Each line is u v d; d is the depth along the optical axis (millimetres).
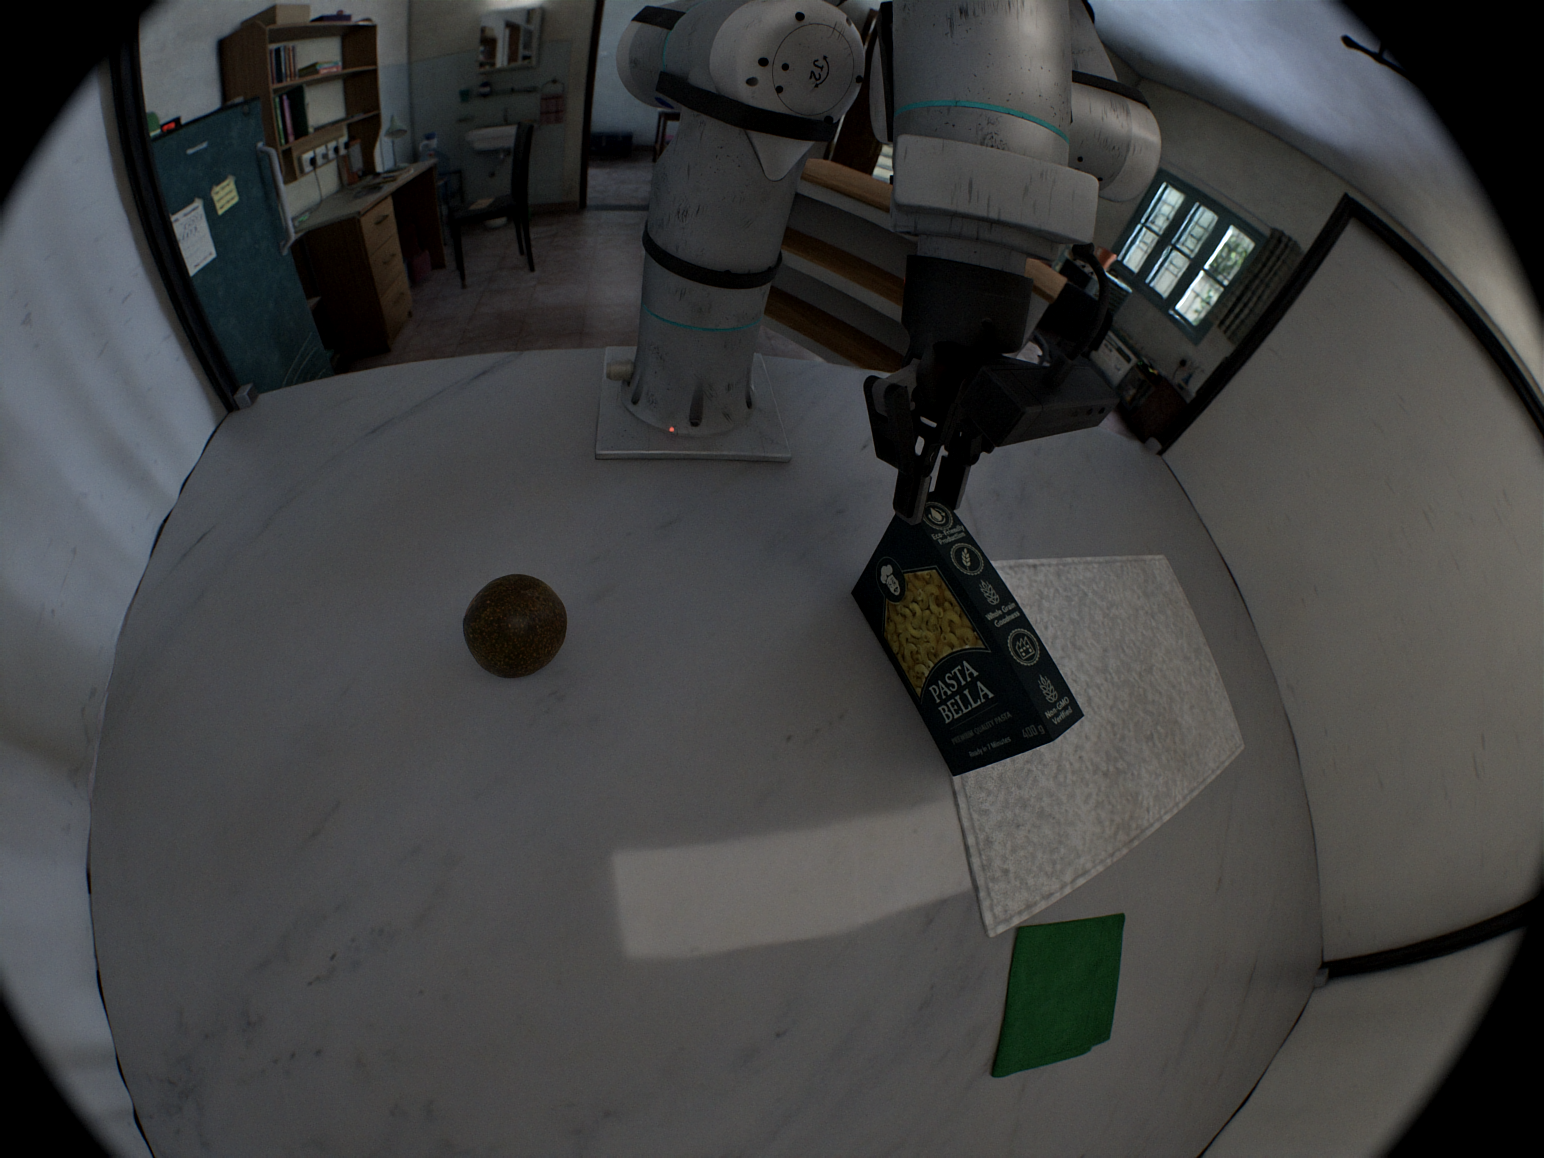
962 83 114
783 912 293
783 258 1578
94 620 178
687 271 333
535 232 2548
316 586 328
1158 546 626
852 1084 227
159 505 284
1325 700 441
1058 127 118
